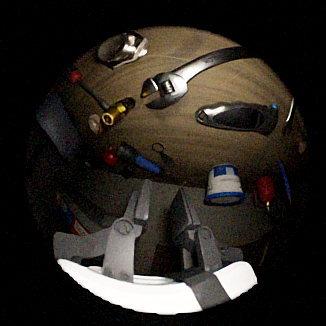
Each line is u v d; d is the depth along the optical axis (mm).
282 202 205
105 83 71
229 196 156
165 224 317
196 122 129
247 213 277
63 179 317
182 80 66
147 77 73
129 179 450
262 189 178
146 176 389
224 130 125
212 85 68
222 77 51
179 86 74
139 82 80
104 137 203
